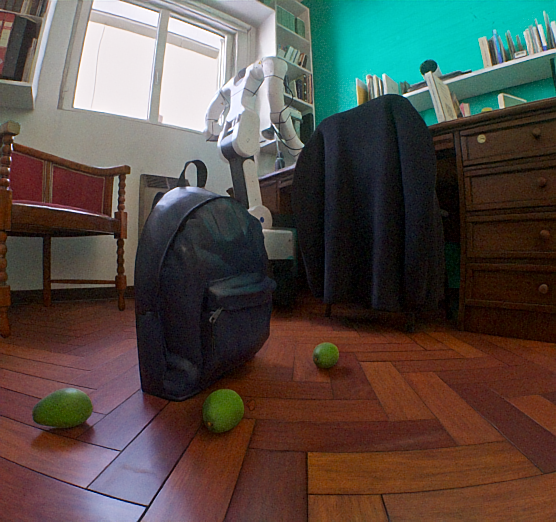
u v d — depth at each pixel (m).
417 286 0.825
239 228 0.542
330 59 2.221
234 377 0.602
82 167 1.352
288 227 2.376
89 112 1.612
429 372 0.584
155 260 0.473
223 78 2.208
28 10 1.076
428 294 0.882
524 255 0.739
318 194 1.136
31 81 1.142
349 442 0.362
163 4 1.802
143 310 0.485
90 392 0.487
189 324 0.483
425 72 1.444
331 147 1.062
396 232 0.870
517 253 0.756
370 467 0.306
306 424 0.415
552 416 0.339
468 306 0.893
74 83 1.532
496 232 0.811
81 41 1.517
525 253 0.737
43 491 0.234
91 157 1.605
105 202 1.323
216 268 0.492
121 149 1.714
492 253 0.819
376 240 0.914
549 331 0.685
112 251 1.717
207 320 0.485
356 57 2.017
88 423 0.383
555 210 0.663
